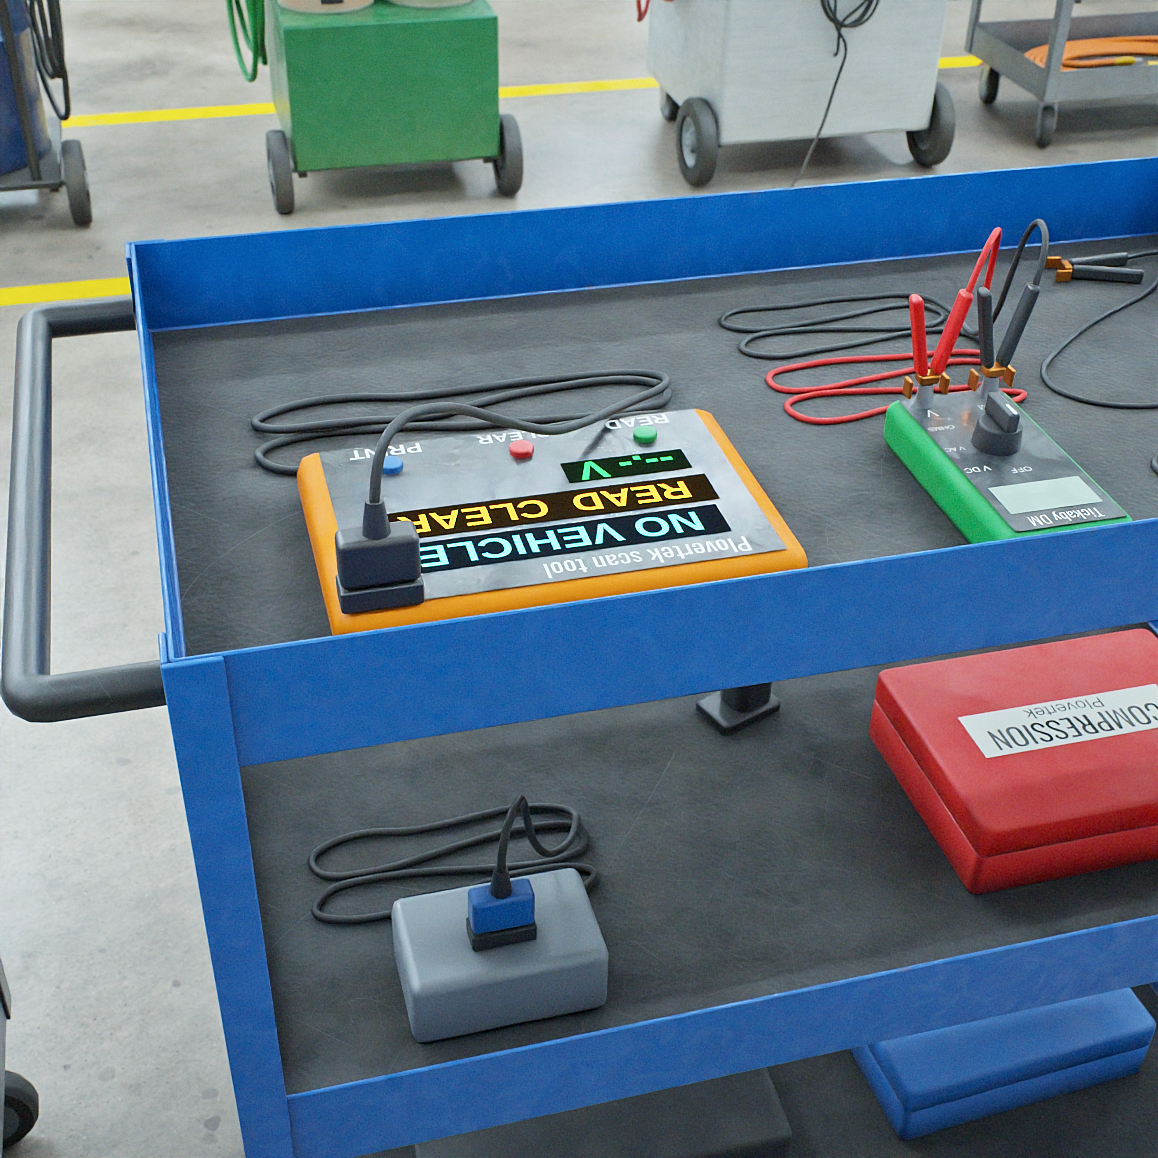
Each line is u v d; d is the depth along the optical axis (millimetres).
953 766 1221
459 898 1112
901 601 857
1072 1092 1474
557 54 4481
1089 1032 1445
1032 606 886
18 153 3336
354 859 1223
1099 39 4197
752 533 919
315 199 3564
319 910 1179
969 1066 1411
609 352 1178
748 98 3544
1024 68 3892
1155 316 1248
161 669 749
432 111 3410
